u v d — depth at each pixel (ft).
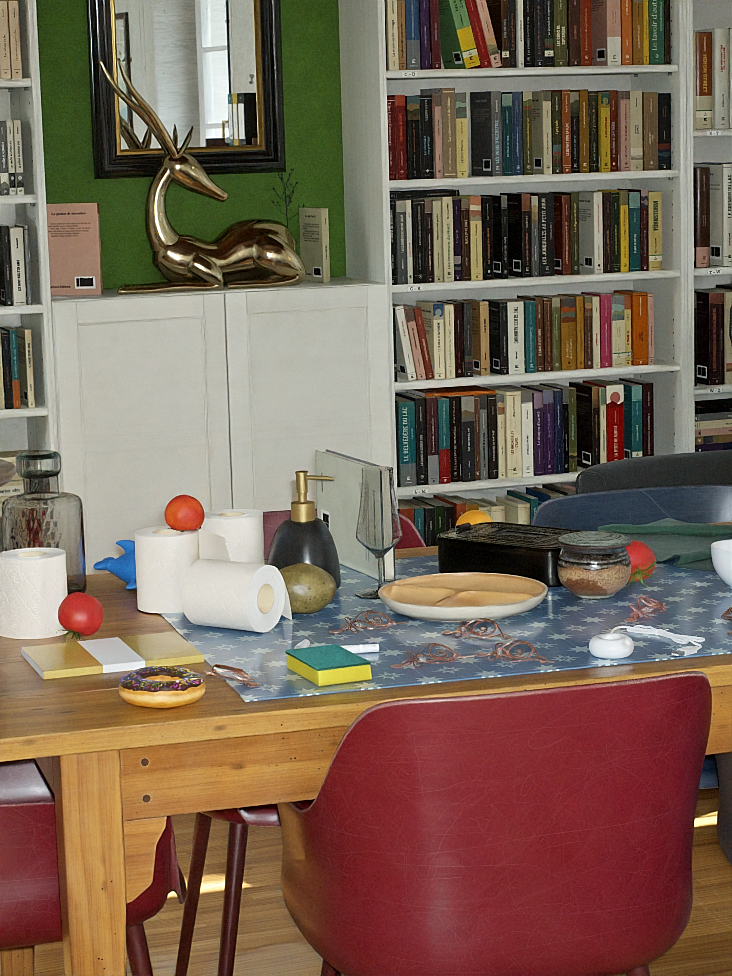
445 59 18.120
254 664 9.607
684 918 9.235
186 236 17.479
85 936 8.931
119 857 8.921
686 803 9.081
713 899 13.885
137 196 17.891
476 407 18.243
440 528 18.293
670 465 17.515
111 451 17.124
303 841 9.221
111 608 10.829
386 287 17.652
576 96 18.152
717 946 13.107
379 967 8.897
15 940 9.584
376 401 17.758
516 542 11.129
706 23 19.292
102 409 17.055
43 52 17.484
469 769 8.617
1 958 11.518
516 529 11.483
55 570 10.232
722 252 18.810
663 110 18.420
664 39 18.340
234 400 17.368
